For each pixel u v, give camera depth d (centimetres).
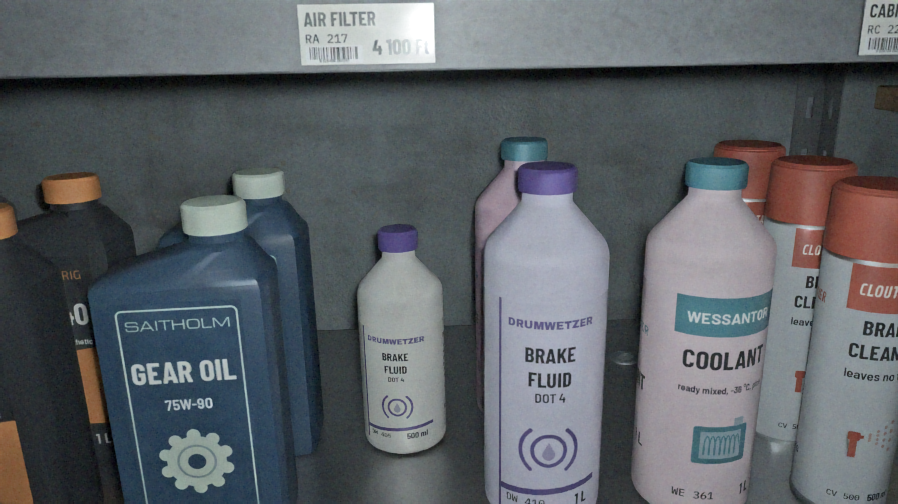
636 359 74.2
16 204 78.8
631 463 53.8
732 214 44.8
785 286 55.3
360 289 56.1
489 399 48.6
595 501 50.6
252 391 44.5
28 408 43.5
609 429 61.5
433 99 77.9
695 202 45.9
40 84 75.2
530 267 43.4
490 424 49.0
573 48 36.5
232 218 42.9
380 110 78.0
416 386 56.3
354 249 82.4
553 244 43.5
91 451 49.7
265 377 44.5
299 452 58.0
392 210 81.3
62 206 52.4
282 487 47.2
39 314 43.8
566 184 44.2
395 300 54.1
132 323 42.3
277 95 76.9
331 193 80.4
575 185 44.9
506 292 44.8
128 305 42.0
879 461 48.0
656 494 50.2
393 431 57.3
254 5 35.0
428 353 56.2
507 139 58.5
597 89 78.6
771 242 45.2
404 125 78.6
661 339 47.2
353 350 78.4
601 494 52.6
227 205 42.6
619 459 57.0
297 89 76.8
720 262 43.7
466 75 77.4
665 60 36.9
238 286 42.5
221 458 45.5
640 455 51.2
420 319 55.0
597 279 44.6
